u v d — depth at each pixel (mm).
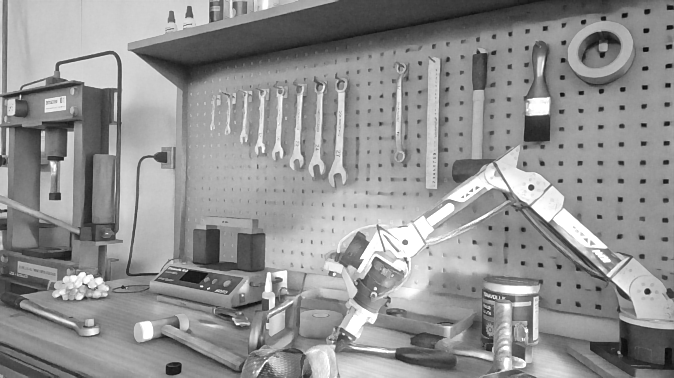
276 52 1590
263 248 1429
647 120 1018
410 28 1321
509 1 1153
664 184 1000
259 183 1624
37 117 1918
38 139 2115
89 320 1061
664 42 1004
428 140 1261
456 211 919
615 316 1045
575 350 972
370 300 947
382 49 1369
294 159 1492
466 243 1226
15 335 1106
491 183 911
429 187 1257
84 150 1811
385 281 943
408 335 1095
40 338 1045
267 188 1604
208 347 920
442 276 1261
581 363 946
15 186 2046
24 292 2080
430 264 1280
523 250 1150
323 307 1285
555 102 1115
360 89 1408
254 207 1636
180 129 1827
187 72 1840
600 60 1067
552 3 1123
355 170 1413
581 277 1081
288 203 1553
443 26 1269
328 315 1100
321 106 1448
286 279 1445
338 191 1446
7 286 2056
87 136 1819
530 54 1147
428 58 1291
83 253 1813
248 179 1653
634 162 1029
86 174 1818
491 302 1060
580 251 892
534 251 1136
